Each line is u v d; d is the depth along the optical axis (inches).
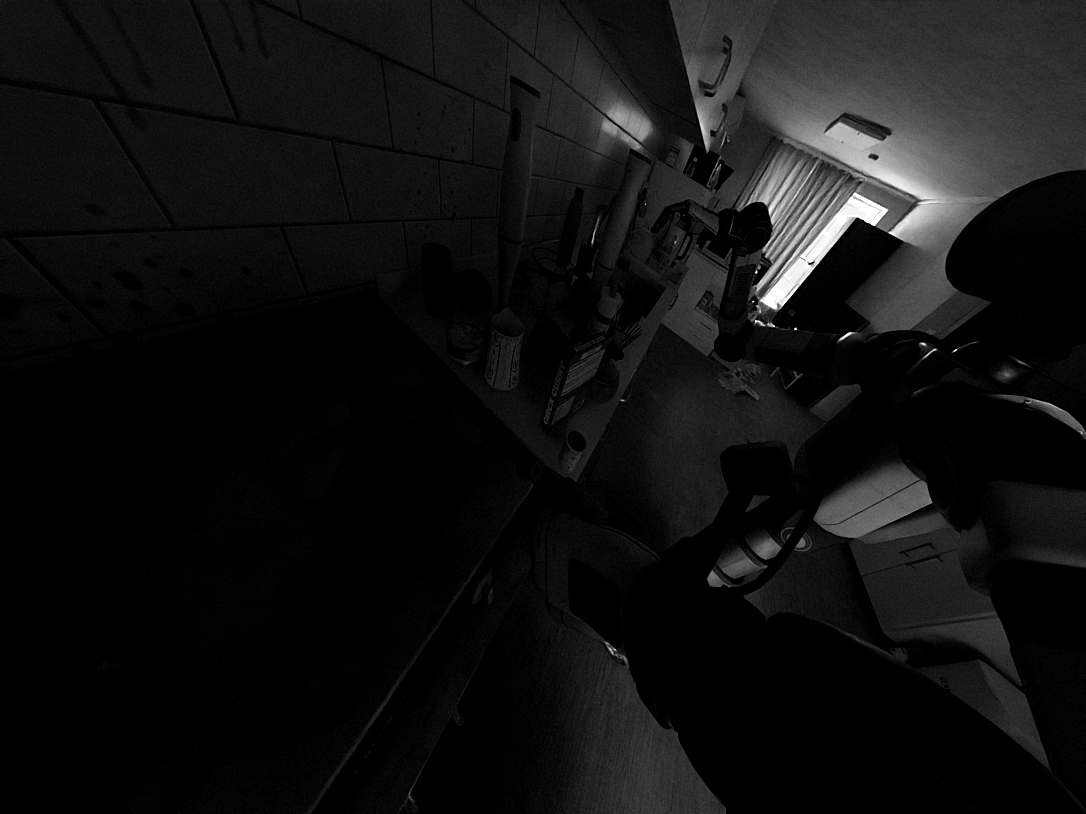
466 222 25.57
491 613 17.05
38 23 8.08
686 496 67.26
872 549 68.58
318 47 12.91
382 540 12.78
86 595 8.93
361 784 11.69
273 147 13.15
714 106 46.57
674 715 4.43
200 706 8.44
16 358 10.13
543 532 7.10
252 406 17.33
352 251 18.29
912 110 83.71
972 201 109.64
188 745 7.98
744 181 178.08
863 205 160.10
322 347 19.38
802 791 2.82
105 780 7.24
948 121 79.88
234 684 8.90
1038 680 7.65
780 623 4.00
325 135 14.53
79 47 8.67
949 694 2.68
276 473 12.57
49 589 8.75
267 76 12.04
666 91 38.69
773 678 3.66
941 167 103.30
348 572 11.36
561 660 37.97
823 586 65.21
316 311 17.97
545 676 36.28
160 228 11.49
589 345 16.09
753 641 4.18
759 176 170.93
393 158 17.82
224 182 12.37
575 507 7.19
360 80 14.71
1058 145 67.51
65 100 8.85
